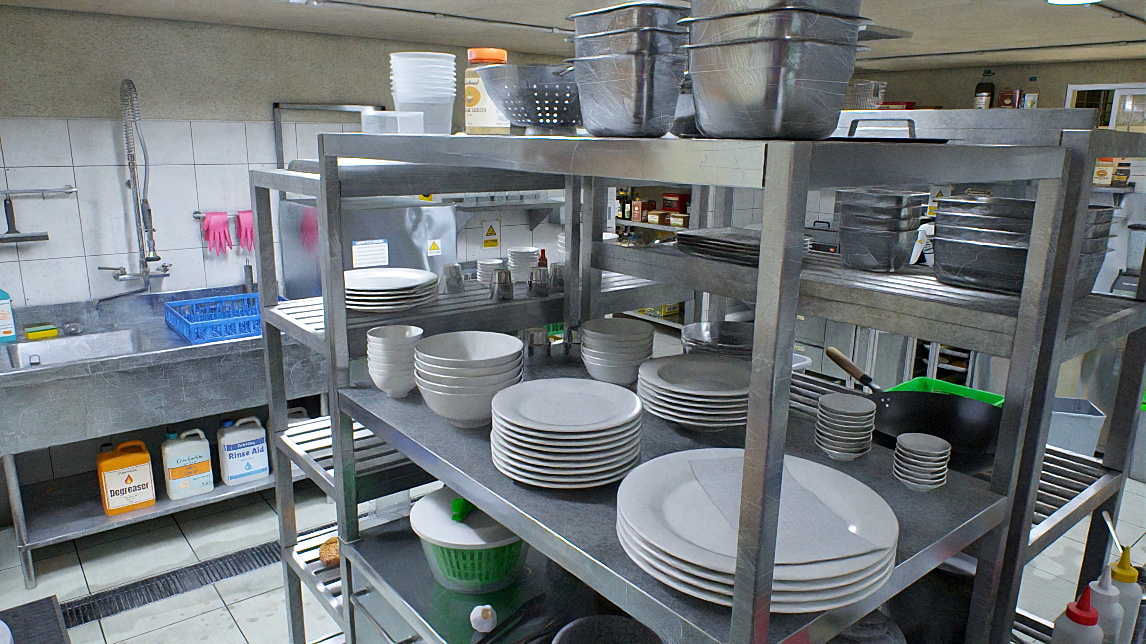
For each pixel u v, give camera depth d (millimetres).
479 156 1081
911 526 1100
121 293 3423
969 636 1279
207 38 3577
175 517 3561
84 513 3182
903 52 4288
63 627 2747
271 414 2132
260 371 3348
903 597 1651
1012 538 1261
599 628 1331
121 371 3002
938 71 5199
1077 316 1381
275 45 3772
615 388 1334
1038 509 1427
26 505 3238
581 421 1203
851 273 1786
